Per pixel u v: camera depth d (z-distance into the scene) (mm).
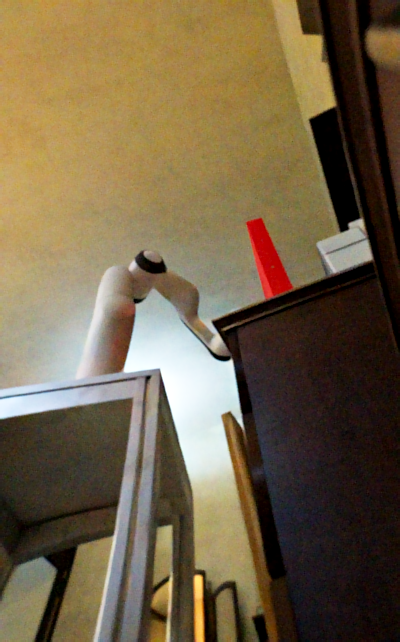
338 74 267
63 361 3598
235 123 2471
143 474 476
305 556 375
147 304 3283
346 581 356
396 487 384
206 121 2452
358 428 437
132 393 584
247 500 905
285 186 2745
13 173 2561
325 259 709
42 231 2816
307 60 1885
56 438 680
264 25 2190
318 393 490
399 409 435
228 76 2317
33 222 2770
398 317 400
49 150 2491
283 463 442
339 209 1539
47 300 3179
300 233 2980
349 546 368
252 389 537
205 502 3764
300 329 586
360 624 342
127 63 2244
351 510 384
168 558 3572
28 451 693
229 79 2326
